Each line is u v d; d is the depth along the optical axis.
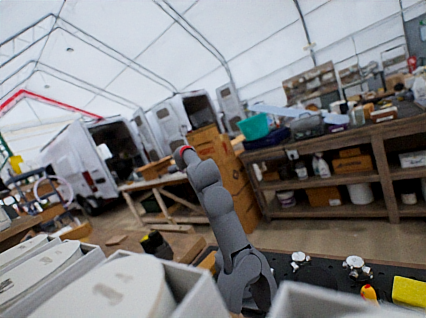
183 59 10.328
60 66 10.773
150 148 6.245
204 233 2.810
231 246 0.421
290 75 8.946
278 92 9.480
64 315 0.146
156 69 11.019
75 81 11.962
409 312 0.074
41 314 0.158
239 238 0.428
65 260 0.245
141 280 0.151
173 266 0.162
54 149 6.063
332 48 7.820
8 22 6.071
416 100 1.615
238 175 2.404
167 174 3.189
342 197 2.172
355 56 7.550
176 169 2.991
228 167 2.270
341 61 7.724
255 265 0.409
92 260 0.251
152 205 3.739
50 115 13.531
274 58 9.035
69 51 8.224
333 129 1.747
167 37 9.061
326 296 0.095
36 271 0.246
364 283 0.500
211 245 0.898
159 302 0.130
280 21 8.207
